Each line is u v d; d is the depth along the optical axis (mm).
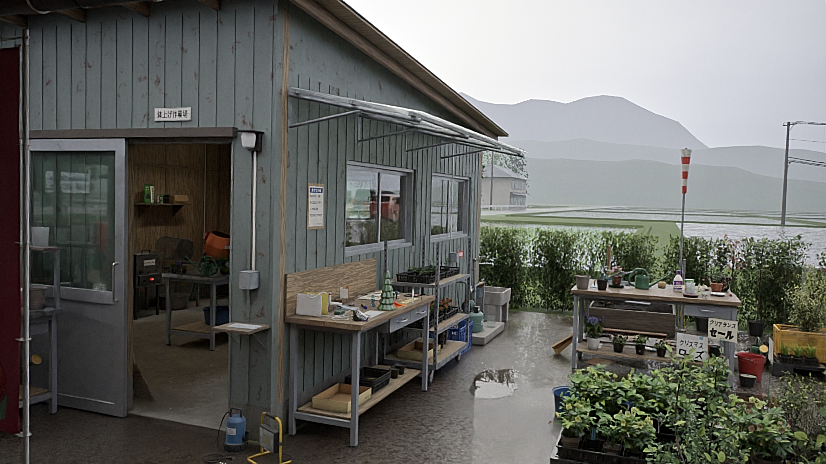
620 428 3902
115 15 4765
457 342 6803
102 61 4825
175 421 4792
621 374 6453
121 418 4824
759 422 3672
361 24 4860
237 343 4446
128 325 4961
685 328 8784
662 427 4236
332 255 5135
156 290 8855
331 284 5098
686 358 2952
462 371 6401
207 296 10373
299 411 4569
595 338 6709
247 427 4473
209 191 10510
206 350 6960
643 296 6302
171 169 9678
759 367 6279
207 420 4831
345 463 4124
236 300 4468
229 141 4442
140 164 9093
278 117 4336
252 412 4453
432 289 7435
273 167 4323
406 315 5179
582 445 4087
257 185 4373
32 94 5095
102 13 4808
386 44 5319
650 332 8384
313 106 4759
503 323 8449
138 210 9103
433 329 5944
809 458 3738
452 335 7525
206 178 10420
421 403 5370
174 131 4533
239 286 4329
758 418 3977
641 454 3842
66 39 4946
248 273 4301
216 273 6958
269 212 4339
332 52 4992
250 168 4380
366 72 5570
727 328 4307
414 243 6836
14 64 2473
